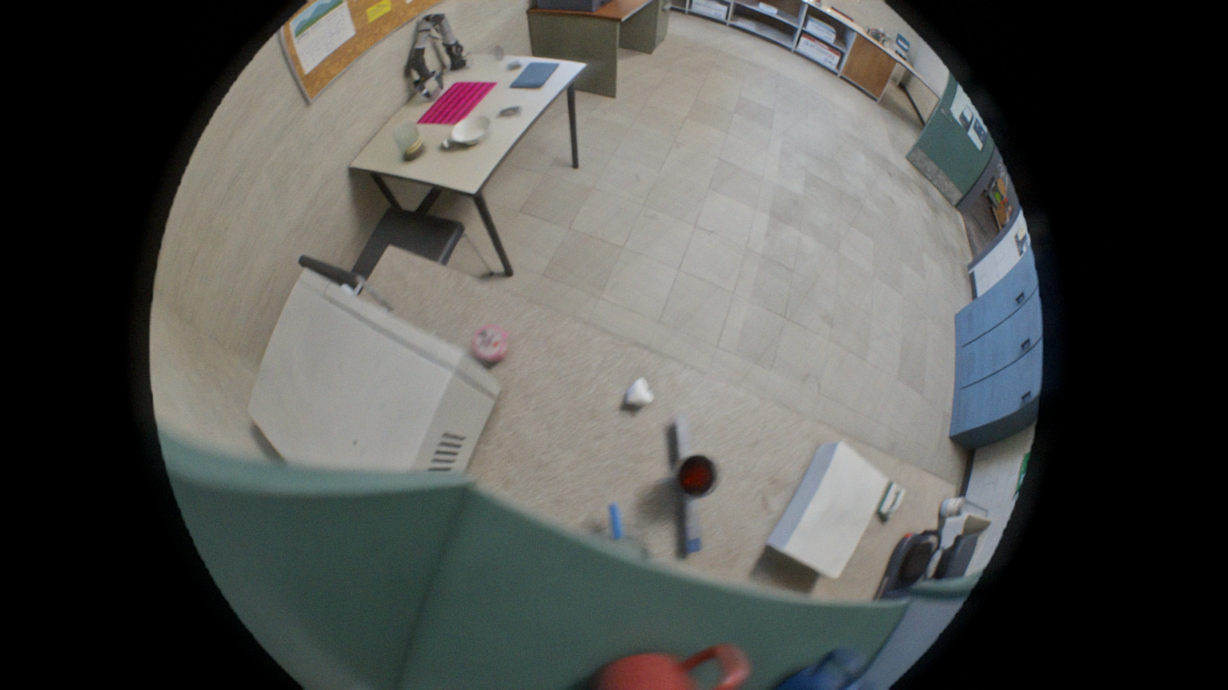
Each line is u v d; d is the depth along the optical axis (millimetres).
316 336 555
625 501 735
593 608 222
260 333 1099
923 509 677
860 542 675
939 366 1724
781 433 768
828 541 607
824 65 2671
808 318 1818
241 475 56
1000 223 2150
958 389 1605
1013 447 839
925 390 1682
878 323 1811
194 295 619
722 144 2174
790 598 217
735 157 2141
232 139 512
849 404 1680
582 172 2083
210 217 590
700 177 2078
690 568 688
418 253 1389
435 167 1207
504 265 1772
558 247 1932
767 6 2334
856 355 1757
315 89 804
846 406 1677
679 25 2794
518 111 1288
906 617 177
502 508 244
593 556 234
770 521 711
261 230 925
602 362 818
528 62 1415
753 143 2192
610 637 214
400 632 182
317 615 84
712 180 2073
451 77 1409
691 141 2174
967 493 1325
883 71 2085
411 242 1406
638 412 787
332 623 95
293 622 65
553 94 1319
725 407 788
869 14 1969
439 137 1260
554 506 732
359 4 630
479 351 756
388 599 156
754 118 2284
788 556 683
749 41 2765
